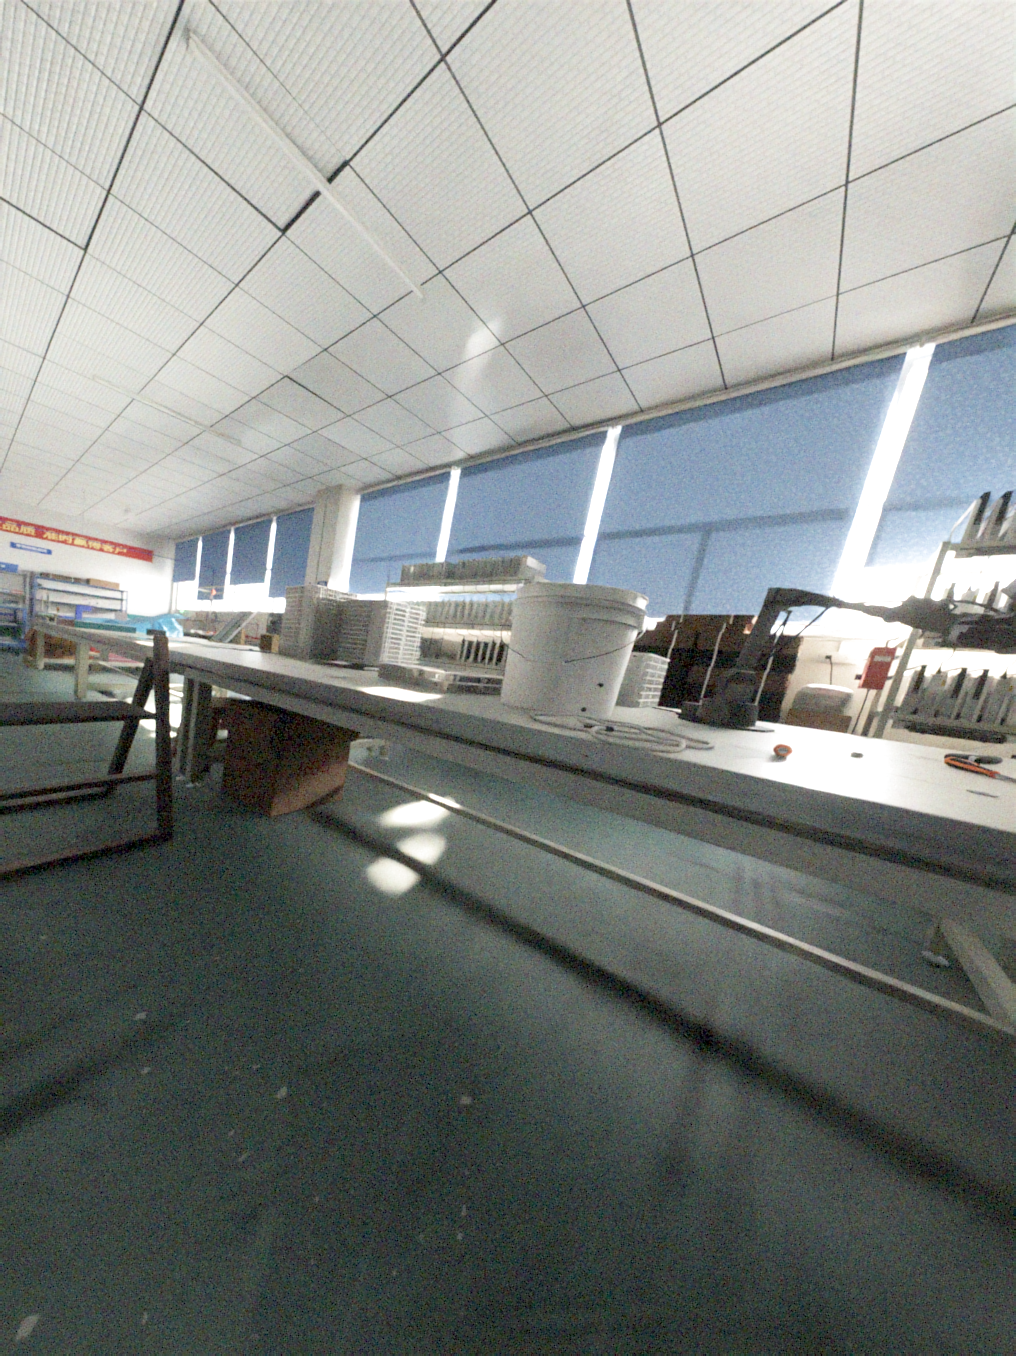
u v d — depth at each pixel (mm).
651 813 533
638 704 1311
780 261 2071
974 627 567
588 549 3779
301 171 1881
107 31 1532
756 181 1758
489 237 2116
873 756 755
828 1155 582
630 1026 761
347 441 4377
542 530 3924
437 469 4704
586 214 1959
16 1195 450
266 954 834
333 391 3547
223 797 1606
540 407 3440
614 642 860
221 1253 425
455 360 3011
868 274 2084
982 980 817
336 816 1549
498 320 2619
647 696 1362
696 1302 429
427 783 2079
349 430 4151
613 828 1751
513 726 645
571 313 2507
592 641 844
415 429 3995
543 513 3918
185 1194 466
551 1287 428
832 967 822
